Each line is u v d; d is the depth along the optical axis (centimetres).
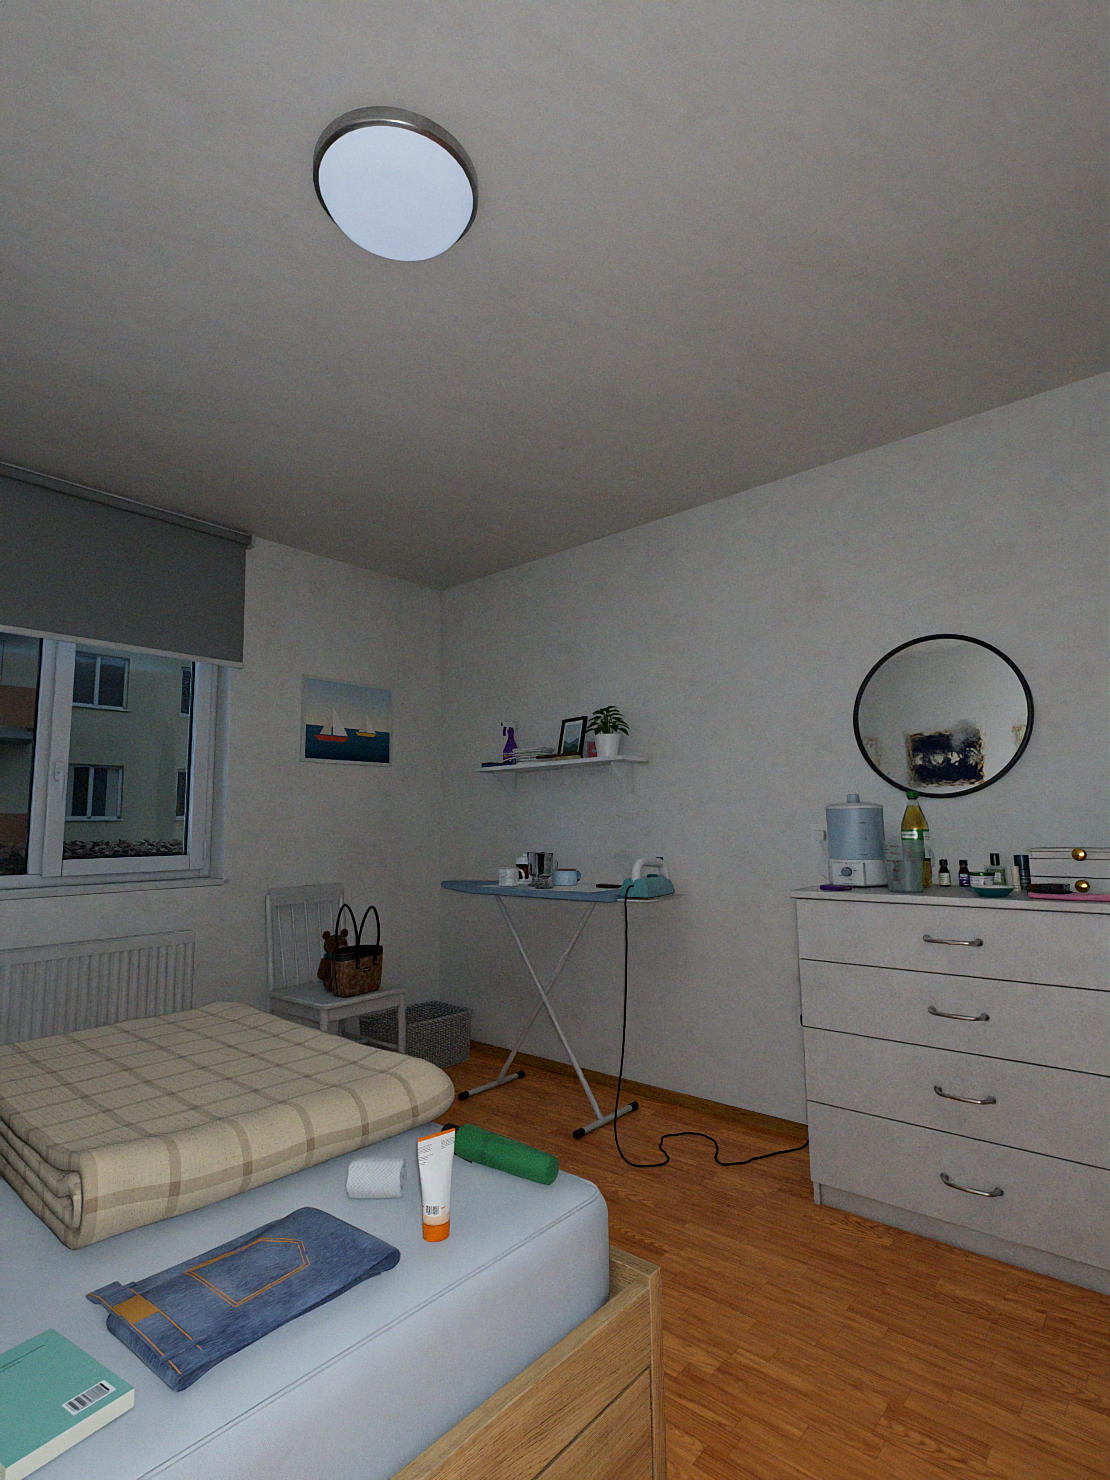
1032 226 171.8
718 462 281.6
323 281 185.6
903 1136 206.3
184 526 316.7
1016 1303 175.1
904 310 199.4
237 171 154.3
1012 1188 188.9
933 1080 202.6
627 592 341.1
